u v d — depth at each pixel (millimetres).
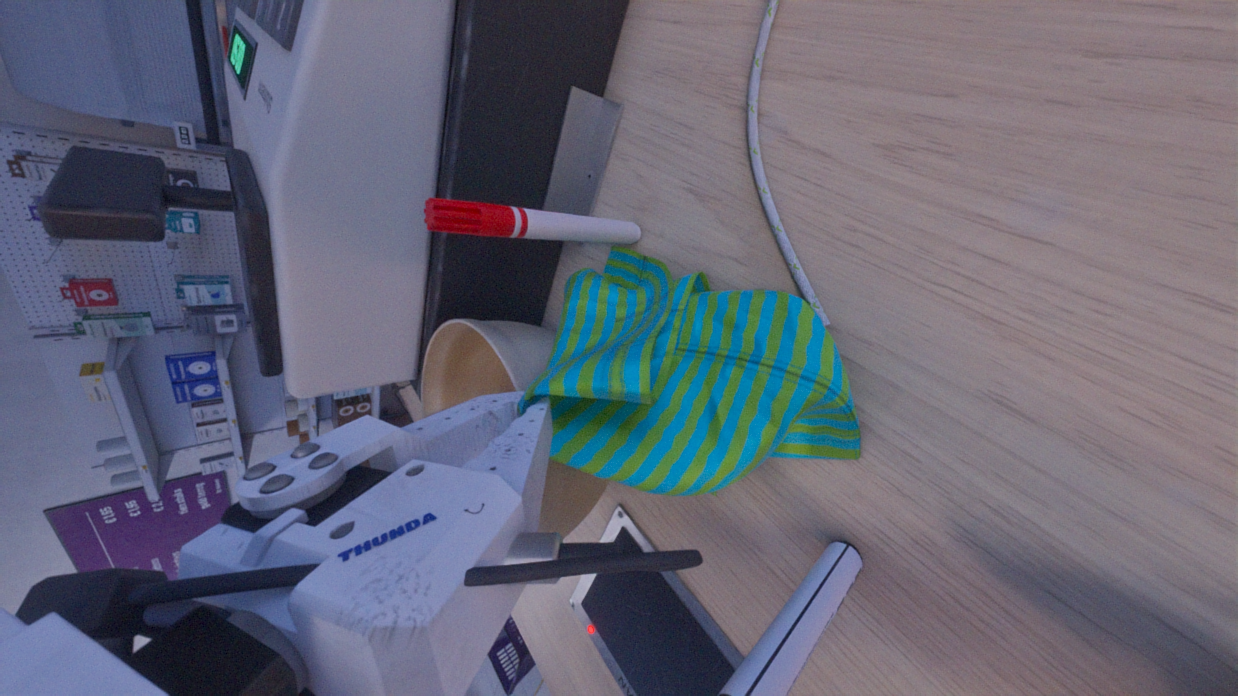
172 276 1977
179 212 1791
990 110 142
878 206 169
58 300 1786
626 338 169
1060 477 140
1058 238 134
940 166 153
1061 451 139
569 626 391
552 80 249
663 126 244
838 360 176
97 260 1791
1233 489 115
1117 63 121
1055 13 129
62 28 1203
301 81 189
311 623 69
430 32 208
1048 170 134
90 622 64
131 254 1847
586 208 299
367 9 189
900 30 158
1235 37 107
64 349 1884
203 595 70
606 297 237
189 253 1968
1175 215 117
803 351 176
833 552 184
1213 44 110
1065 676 144
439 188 257
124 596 69
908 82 158
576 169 292
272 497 90
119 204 314
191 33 1342
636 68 254
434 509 88
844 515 193
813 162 186
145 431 2169
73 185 316
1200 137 113
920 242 160
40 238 1658
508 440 127
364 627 65
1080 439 135
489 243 284
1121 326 126
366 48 196
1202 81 112
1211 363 116
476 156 245
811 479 203
